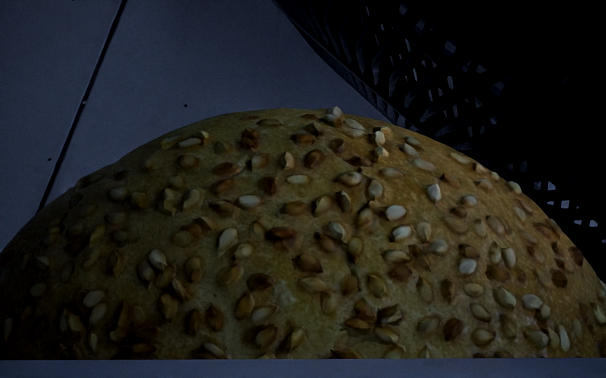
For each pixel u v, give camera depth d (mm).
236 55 1612
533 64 561
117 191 135
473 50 412
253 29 1606
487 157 446
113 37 1526
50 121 1539
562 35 552
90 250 132
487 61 1153
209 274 127
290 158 133
